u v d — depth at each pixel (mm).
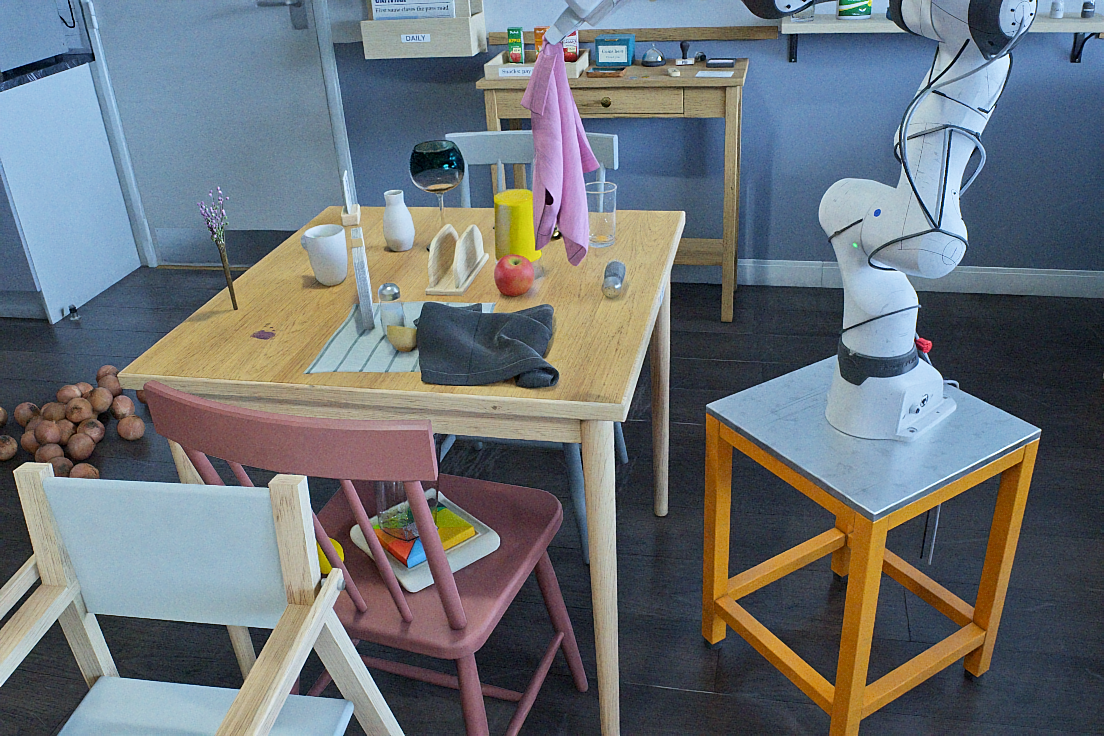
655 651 1906
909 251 1343
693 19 3083
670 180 3353
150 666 1946
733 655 1883
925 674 1647
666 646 1917
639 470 2469
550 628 1982
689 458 2503
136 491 1003
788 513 2272
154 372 1480
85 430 2711
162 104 3637
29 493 1027
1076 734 1652
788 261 3388
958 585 2013
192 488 993
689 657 1886
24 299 3562
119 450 2709
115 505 1018
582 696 1815
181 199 3819
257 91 3526
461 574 1453
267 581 1035
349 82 3444
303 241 1759
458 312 1481
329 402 1416
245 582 1041
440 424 1439
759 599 2019
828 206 1479
